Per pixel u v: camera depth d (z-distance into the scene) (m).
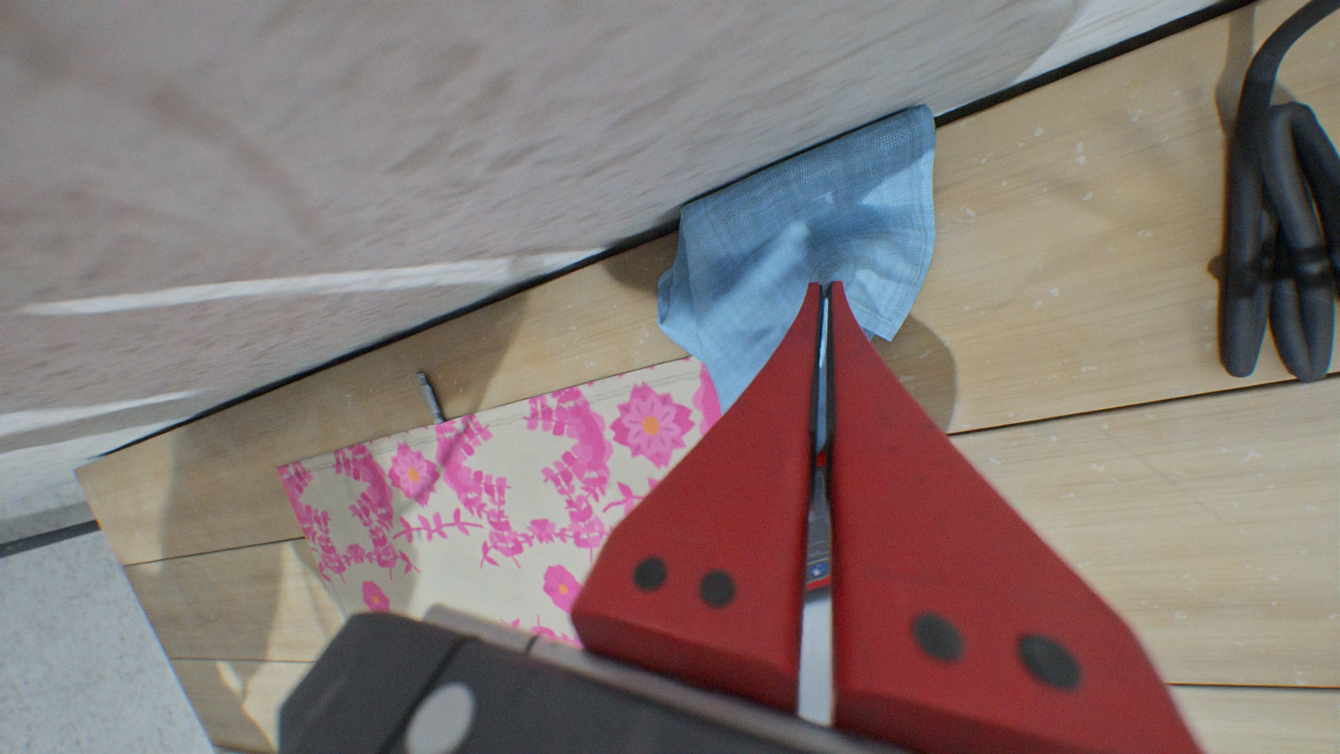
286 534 0.367
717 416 0.215
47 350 0.128
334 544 0.345
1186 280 0.148
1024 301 0.164
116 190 0.069
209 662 0.473
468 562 0.298
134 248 0.088
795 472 0.063
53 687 0.796
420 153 0.085
